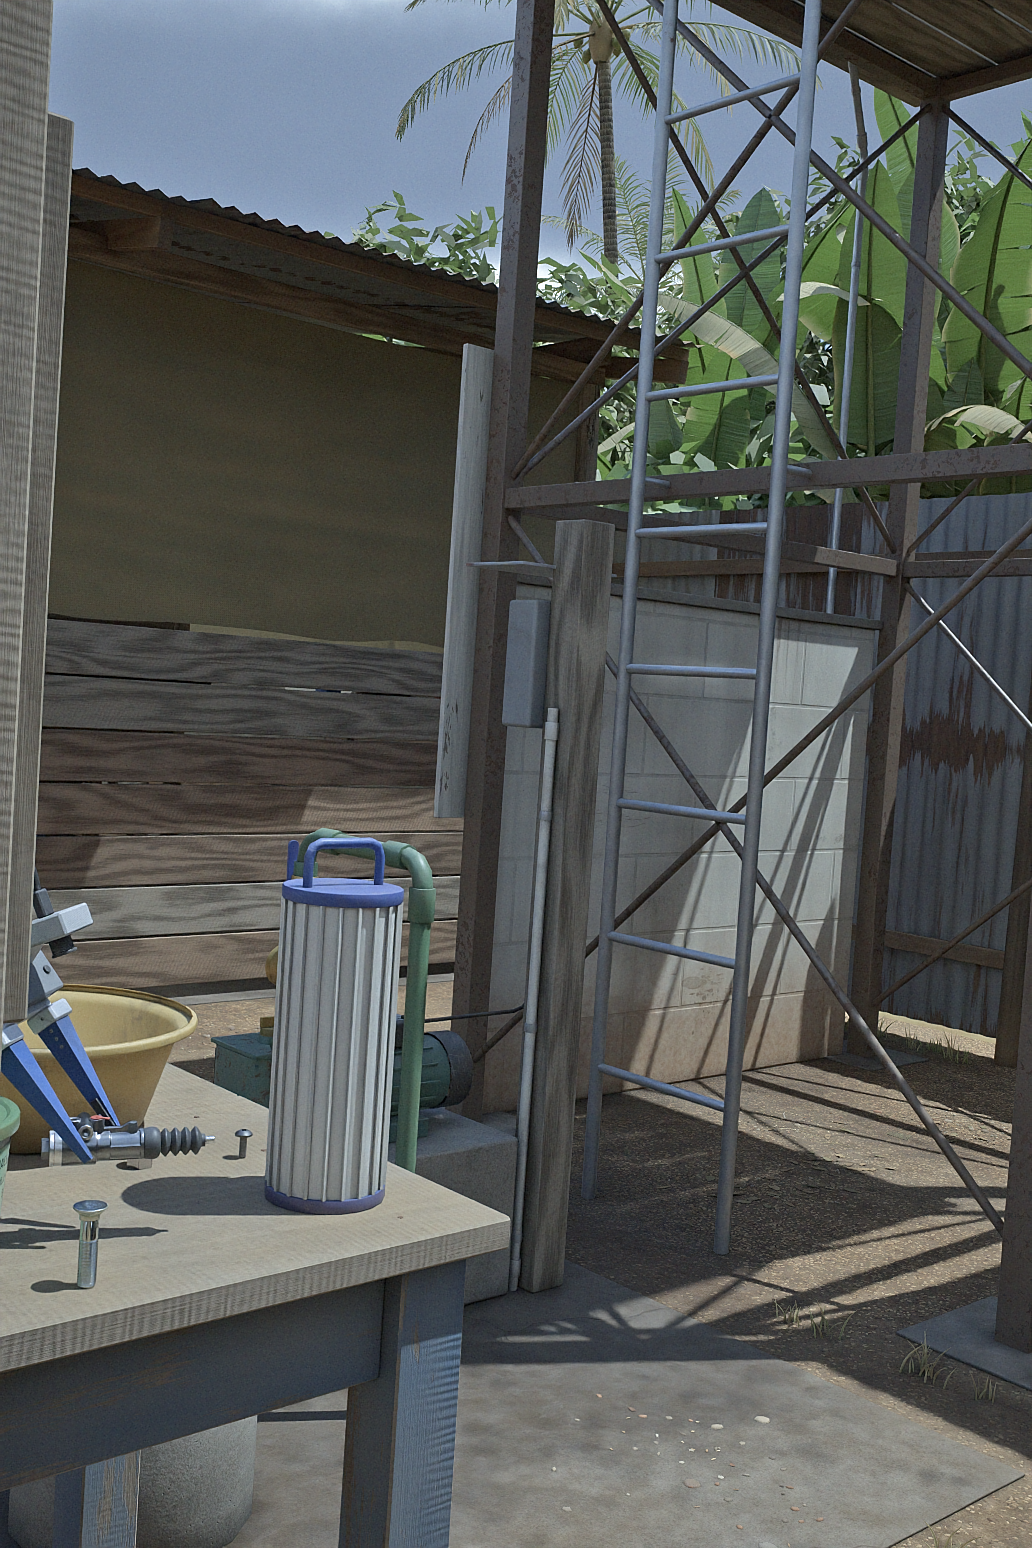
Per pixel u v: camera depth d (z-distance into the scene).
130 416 5.069
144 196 4.673
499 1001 4.131
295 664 5.553
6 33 0.720
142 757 5.185
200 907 5.378
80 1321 0.918
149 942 5.258
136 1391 0.983
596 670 2.883
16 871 0.817
